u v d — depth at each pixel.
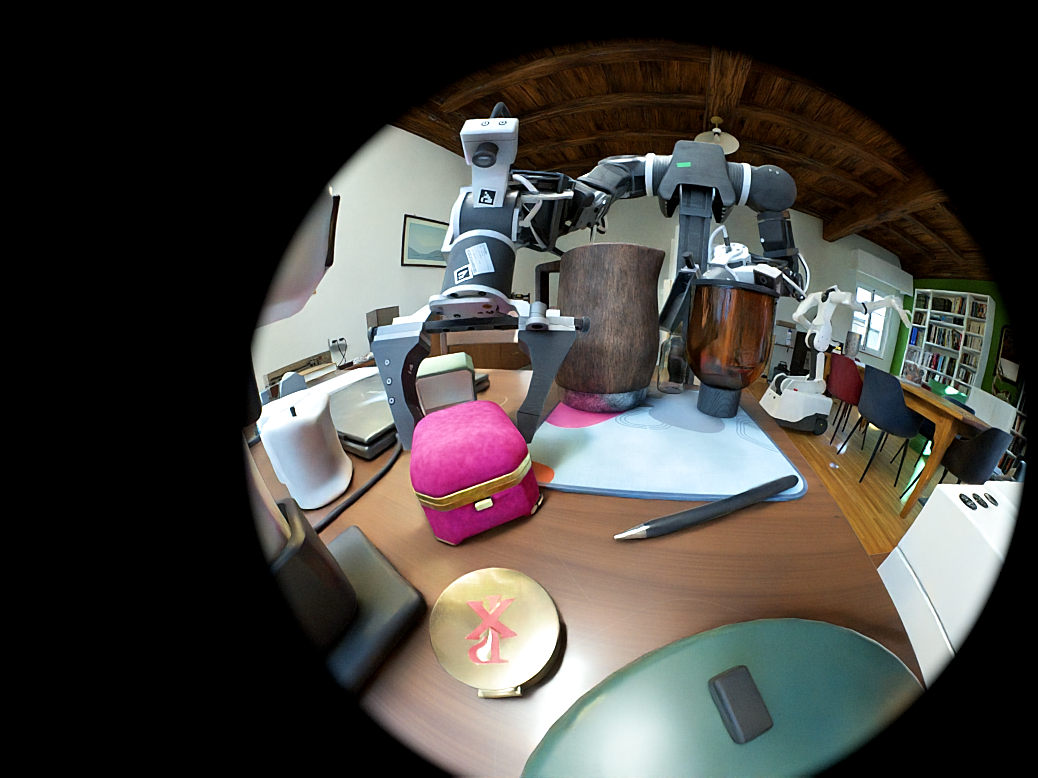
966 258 1.024
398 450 0.172
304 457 0.083
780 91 0.609
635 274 0.223
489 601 0.077
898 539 0.880
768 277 0.298
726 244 0.317
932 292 1.909
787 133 1.110
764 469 0.196
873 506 1.157
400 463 0.164
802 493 0.167
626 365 0.250
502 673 0.053
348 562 0.066
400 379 0.125
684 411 0.300
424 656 0.054
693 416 0.288
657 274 0.242
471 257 0.129
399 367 0.124
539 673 0.059
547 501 0.154
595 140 1.640
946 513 0.093
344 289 0.872
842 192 1.695
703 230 0.400
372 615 0.052
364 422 0.176
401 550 0.096
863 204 1.586
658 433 0.243
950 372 1.833
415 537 0.107
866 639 0.052
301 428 0.079
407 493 0.136
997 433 0.442
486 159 0.088
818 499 0.165
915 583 0.102
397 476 0.149
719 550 0.127
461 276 0.128
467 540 0.115
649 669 0.057
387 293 1.269
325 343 0.846
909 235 1.667
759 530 0.139
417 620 0.067
